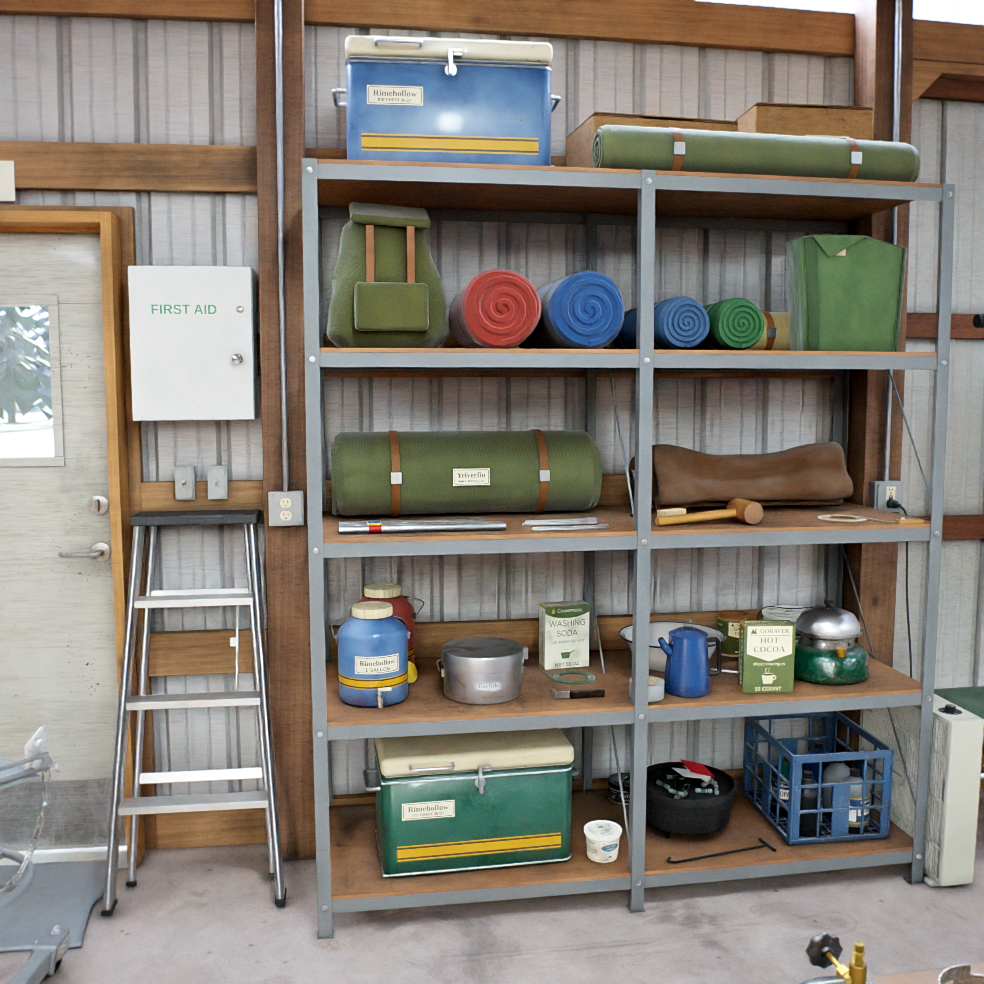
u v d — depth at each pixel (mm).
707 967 2545
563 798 2857
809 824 3010
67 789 3151
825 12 3278
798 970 2525
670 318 2714
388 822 2769
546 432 3070
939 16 3382
